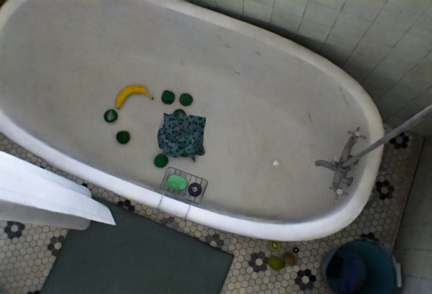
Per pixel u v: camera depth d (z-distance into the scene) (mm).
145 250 1984
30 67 1790
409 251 1819
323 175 1793
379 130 1499
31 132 1586
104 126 1929
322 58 1558
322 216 1505
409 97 1779
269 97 1921
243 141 1914
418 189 1958
